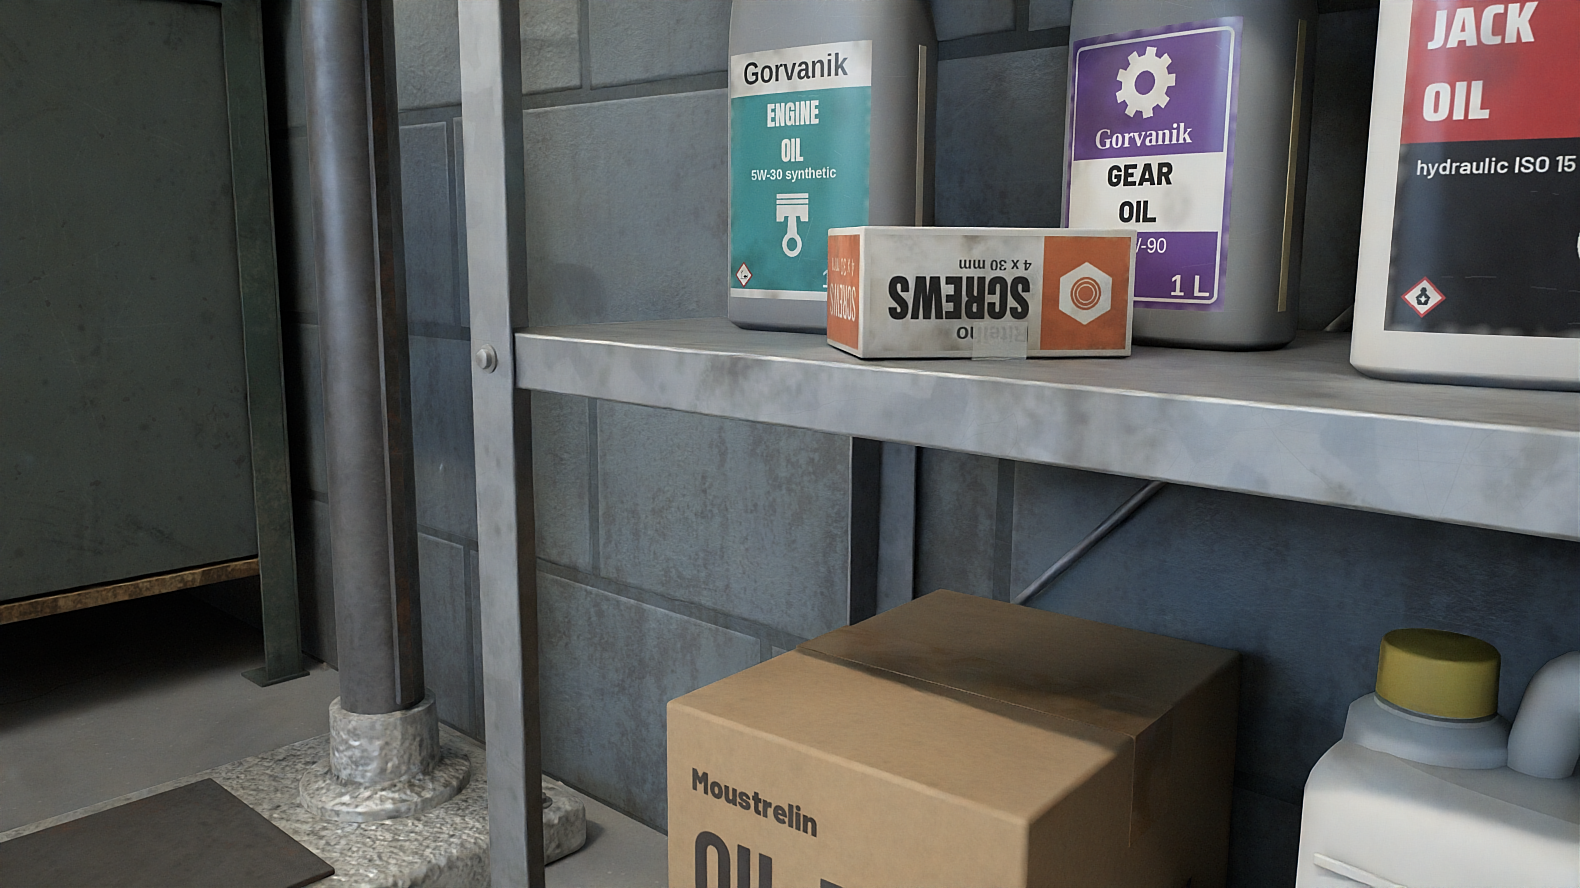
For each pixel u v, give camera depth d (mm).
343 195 979
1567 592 596
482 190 588
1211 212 503
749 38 590
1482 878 409
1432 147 379
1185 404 360
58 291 1269
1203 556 722
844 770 525
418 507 1341
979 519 830
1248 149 493
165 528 1377
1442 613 636
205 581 1416
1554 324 368
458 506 1284
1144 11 517
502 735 633
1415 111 382
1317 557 676
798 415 468
